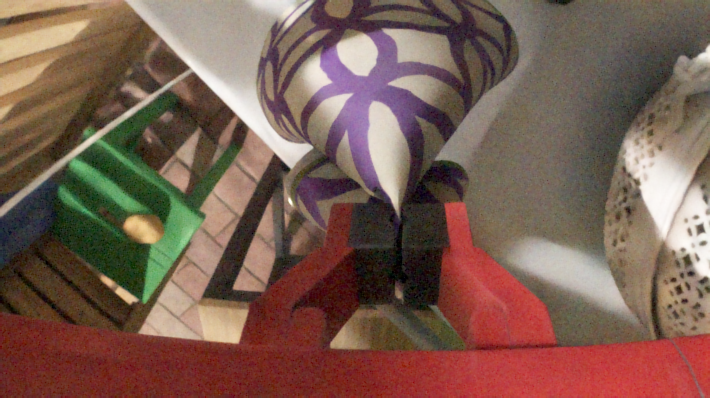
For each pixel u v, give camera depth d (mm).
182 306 1515
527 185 327
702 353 52
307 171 168
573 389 51
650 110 226
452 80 147
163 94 1176
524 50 283
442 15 190
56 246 989
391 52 149
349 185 145
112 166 819
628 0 260
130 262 921
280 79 191
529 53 283
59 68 667
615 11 264
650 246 211
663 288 210
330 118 132
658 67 279
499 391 53
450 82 145
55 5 491
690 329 200
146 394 55
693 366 50
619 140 307
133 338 64
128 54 884
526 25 275
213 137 1233
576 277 364
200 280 1458
